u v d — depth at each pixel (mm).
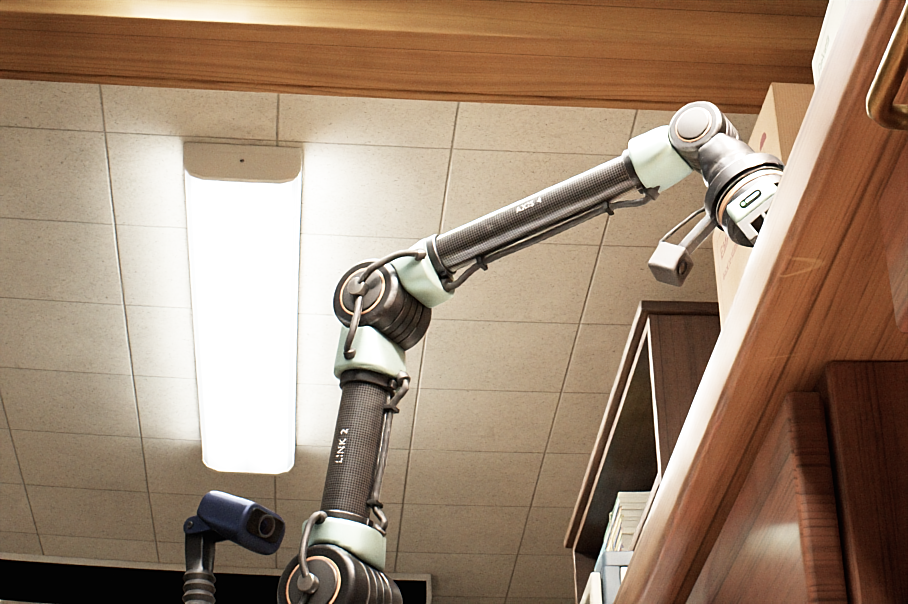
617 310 4026
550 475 4622
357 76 3140
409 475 4575
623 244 3828
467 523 4814
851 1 745
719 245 3163
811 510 862
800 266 838
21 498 4589
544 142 3540
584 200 1602
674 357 3300
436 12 3084
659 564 1085
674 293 3989
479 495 4686
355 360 1583
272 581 4959
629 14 3149
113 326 3951
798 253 830
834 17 2597
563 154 3574
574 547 4073
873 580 839
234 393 4053
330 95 3166
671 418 3227
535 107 3456
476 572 5069
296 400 4246
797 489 870
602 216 3745
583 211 1609
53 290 3828
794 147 819
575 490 4698
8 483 4520
